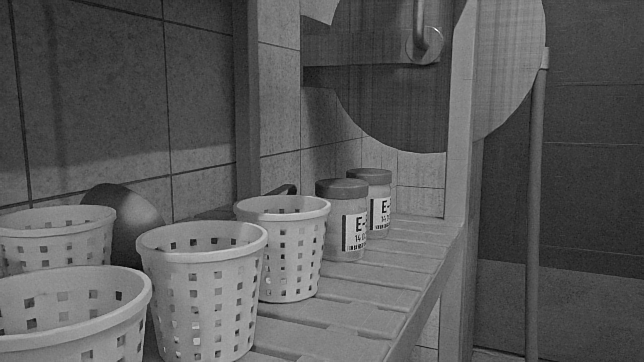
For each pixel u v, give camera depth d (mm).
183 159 684
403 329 355
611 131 1891
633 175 1884
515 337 2146
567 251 2013
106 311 250
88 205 396
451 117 640
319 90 1093
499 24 859
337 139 1213
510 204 2074
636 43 1821
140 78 601
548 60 943
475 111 896
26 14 467
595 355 2029
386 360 314
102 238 354
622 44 1838
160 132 638
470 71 622
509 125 2031
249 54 748
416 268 473
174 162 667
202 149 721
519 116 2011
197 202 719
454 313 676
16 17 458
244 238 339
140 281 235
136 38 591
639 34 1814
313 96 1066
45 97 489
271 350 321
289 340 328
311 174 1084
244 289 292
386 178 560
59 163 507
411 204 1768
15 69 460
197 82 701
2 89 450
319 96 1095
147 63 610
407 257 504
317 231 384
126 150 588
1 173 454
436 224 650
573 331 2049
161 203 649
